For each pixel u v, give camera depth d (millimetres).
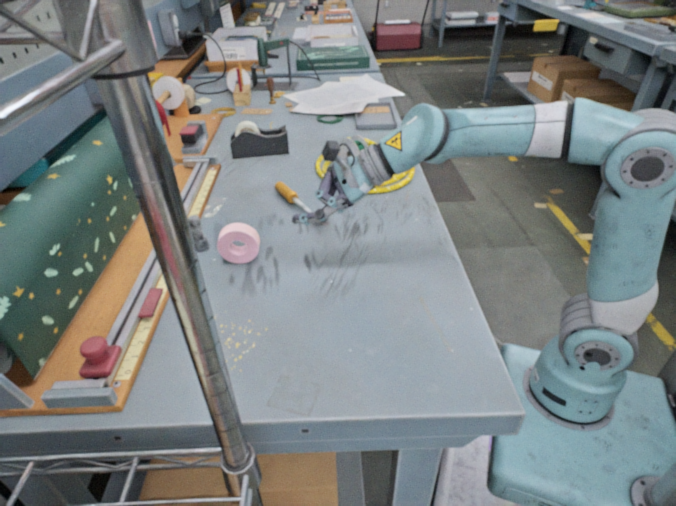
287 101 1458
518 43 5944
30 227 577
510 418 520
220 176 1031
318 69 1754
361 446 576
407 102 4179
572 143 529
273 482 948
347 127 1256
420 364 575
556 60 3318
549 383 740
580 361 681
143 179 232
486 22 5907
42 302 566
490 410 519
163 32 1447
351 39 1910
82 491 762
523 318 1881
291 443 568
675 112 1970
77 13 181
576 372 699
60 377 562
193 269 278
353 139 1017
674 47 1840
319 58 1734
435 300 671
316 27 2128
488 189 2787
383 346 601
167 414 527
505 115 563
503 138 565
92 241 688
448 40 6245
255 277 729
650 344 1750
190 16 1774
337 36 2136
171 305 680
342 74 1699
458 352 589
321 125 1275
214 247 801
